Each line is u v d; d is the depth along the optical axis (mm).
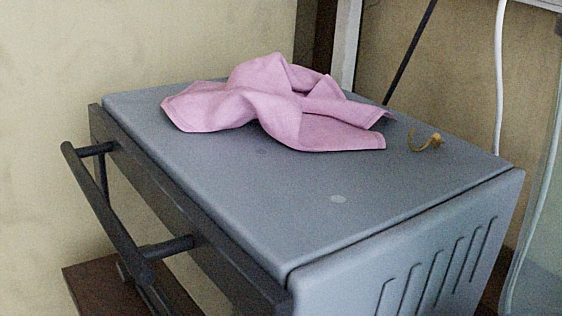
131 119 404
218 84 513
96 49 553
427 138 414
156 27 592
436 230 290
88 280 523
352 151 373
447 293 357
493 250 390
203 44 647
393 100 673
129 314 481
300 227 267
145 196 347
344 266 241
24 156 544
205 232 270
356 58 711
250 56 704
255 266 245
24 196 564
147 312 488
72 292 499
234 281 248
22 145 537
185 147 357
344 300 254
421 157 373
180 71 643
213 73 677
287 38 733
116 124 413
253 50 703
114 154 401
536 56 471
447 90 590
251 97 360
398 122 447
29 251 596
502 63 512
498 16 348
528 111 497
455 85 577
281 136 361
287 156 355
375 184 323
